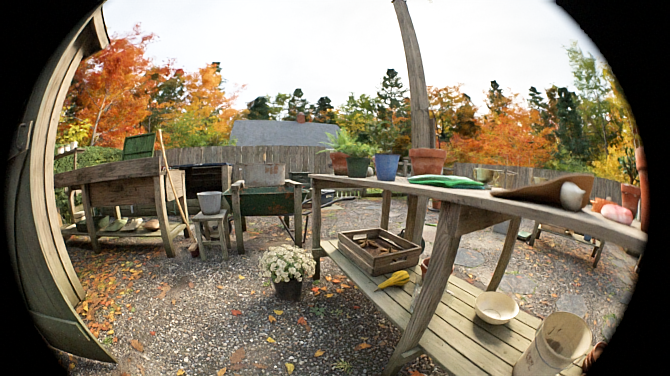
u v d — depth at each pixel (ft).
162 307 2.454
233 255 5.255
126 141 9.467
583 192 0.346
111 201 3.661
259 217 9.844
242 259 5.085
